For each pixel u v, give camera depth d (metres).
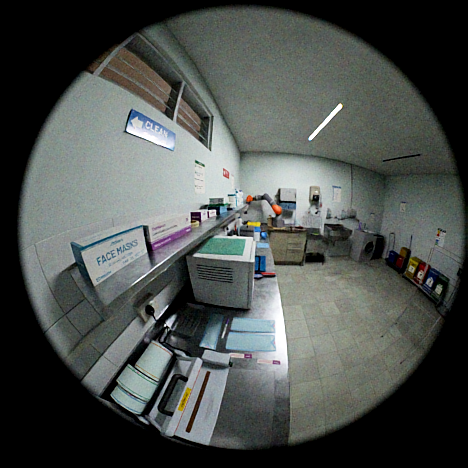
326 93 0.627
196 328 0.513
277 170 2.906
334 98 0.651
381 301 1.147
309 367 0.672
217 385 0.204
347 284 1.892
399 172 1.538
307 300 1.723
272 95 0.876
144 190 0.436
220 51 0.299
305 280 2.259
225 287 0.650
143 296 0.404
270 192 3.056
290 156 2.774
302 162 2.767
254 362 0.350
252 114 1.301
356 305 1.325
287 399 0.151
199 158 0.910
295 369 0.693
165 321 0.498
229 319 0.605
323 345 0.894
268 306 0.702
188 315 0.601
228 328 0.543
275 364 0.330
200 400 0.130
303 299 1.760
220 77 0.614
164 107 1.618
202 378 0.224
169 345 0.379
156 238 0.319
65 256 0.105
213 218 0.824
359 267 2.369
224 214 1.007
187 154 0.731
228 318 0.602
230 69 0.518
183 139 0.648
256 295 0.808
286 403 0.133
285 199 2.829
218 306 0.701
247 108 1.164
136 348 0.253
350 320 1.105
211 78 0.614
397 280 1.390
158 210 0.534
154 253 0.291
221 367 0.282
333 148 1.953
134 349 0.241
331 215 2.959
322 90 0.606
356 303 1.365
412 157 0.664
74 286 0.115
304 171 2.815
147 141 0.383
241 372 0.265
